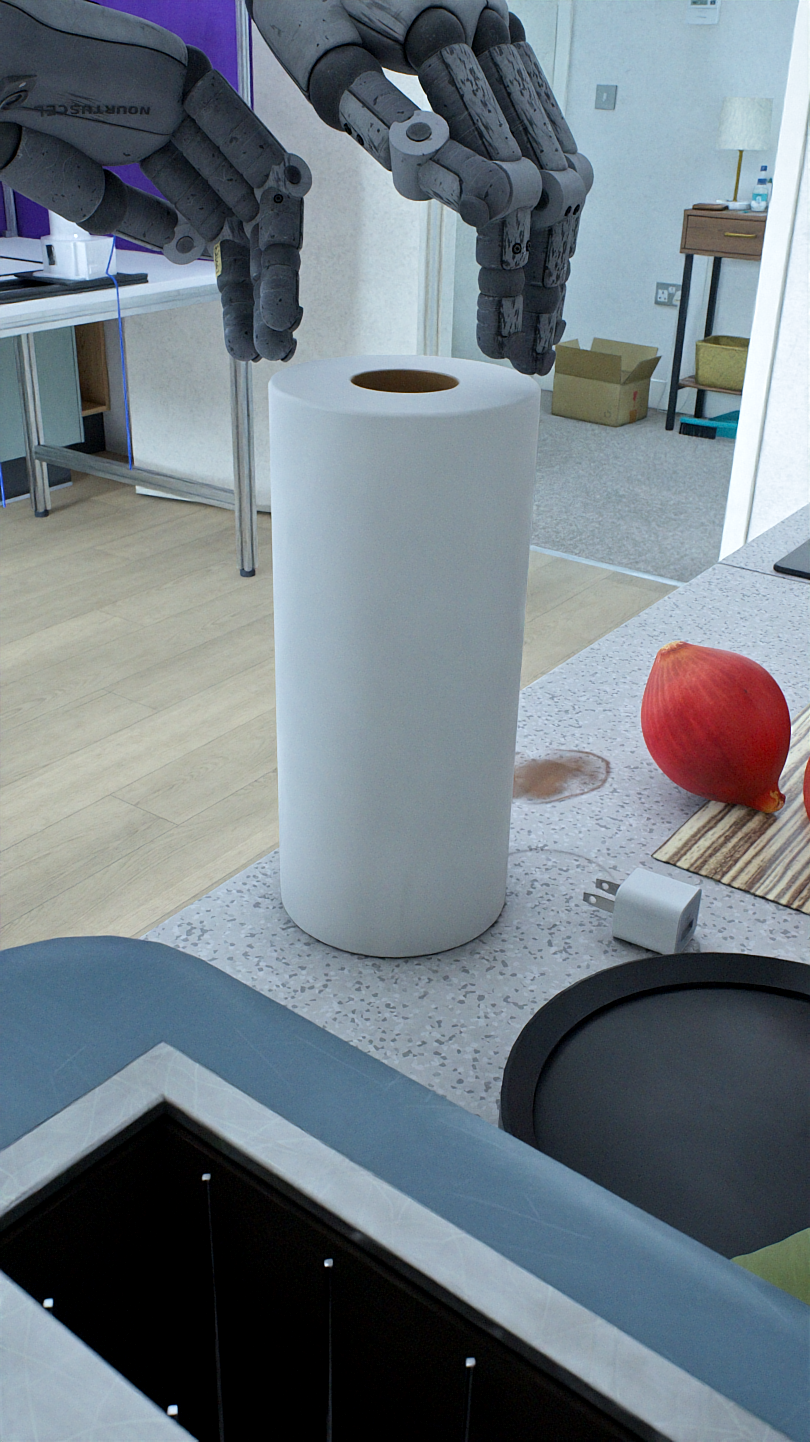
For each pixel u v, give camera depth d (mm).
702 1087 450
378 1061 206
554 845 618
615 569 3623
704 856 610
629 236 5192
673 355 5264
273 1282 191
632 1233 175
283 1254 186
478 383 476
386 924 528
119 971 221
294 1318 191
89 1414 148
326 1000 512
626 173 5107
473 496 453
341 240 3547
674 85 4879
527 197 412
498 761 517
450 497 449
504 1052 487
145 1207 198
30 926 2078
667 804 655
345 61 406
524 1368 160
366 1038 493
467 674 485
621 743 713
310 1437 200
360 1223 173
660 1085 450
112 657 3017
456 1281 165
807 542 1011
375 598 464
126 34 447
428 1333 170
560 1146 424
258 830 2353
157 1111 194
